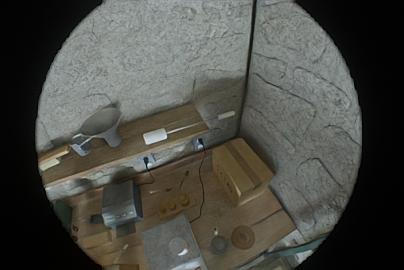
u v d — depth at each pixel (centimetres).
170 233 74.0
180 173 110.6
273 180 91.1
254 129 94.4
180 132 64.6
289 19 45.2
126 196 84.3
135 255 73.8
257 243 74.2
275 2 46.7
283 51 54.7
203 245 76.4
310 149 58.0
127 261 71.3
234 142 95.4
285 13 46.0
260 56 67.1
